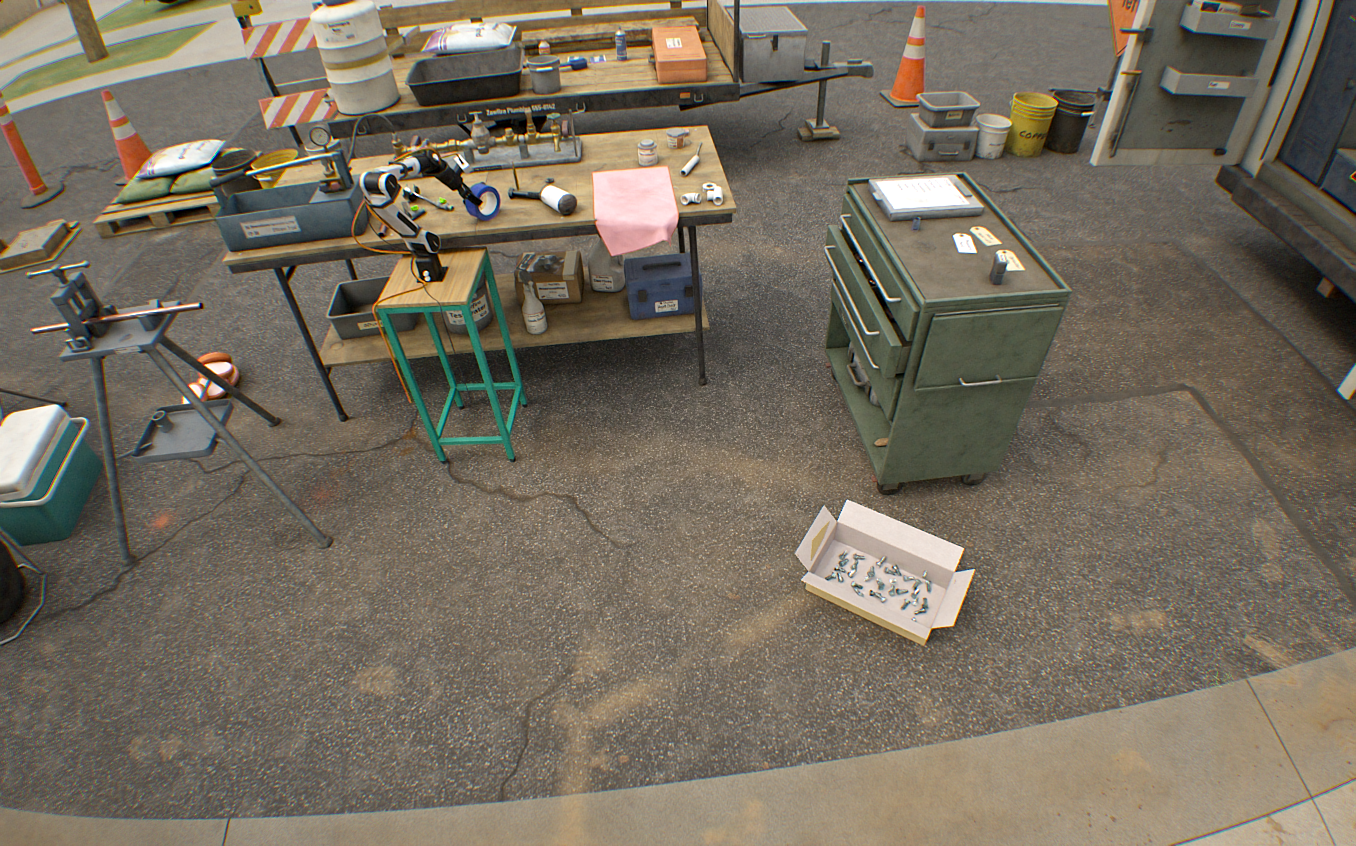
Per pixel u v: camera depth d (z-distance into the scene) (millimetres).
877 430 2632
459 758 1959
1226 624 2164
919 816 1818
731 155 4744
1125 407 2907
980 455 2426
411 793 1887
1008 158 4663
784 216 4122
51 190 4963
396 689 2110
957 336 1989
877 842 1778
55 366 3344
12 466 2330
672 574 2386
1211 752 1877
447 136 5163
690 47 4134
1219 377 3032
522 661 2173
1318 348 3174
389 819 1835
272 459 2820
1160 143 3391
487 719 2042
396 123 3942
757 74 4302
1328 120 3075
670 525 2534
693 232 2538
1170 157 3459
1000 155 4667
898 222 2262
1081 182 4411
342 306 3008
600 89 4026
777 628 2233
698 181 2591
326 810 1848
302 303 3631
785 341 3279
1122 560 2365
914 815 1821
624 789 1894
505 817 1844
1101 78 5925
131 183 4422
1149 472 2645
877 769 1912
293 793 1878
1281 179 3329
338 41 3604
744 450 2789
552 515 2581
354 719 2041
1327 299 3476
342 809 1851
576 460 2774
